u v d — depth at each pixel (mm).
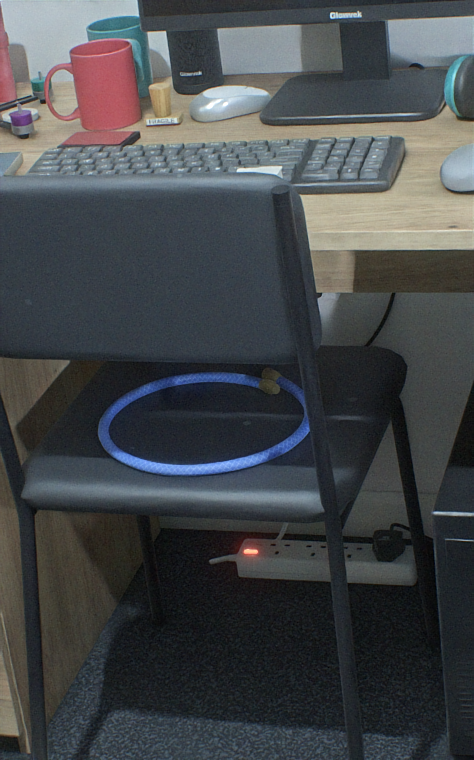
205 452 1902
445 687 2014
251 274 1650
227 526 2627
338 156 1833
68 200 1658
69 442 1963
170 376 2097
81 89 2091
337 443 1883
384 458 2510
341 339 2438
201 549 2588
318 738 2133
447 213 1697
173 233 1647
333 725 2154
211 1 2053
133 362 2149
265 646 2332
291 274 1624
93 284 1709
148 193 1628
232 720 2188
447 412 2446
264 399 2010
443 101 2029
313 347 1677
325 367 2067
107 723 2214
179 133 2058
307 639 2335
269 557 2475
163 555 2585
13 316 1762
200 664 2311
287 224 1593
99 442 1954
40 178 1666
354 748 1871
